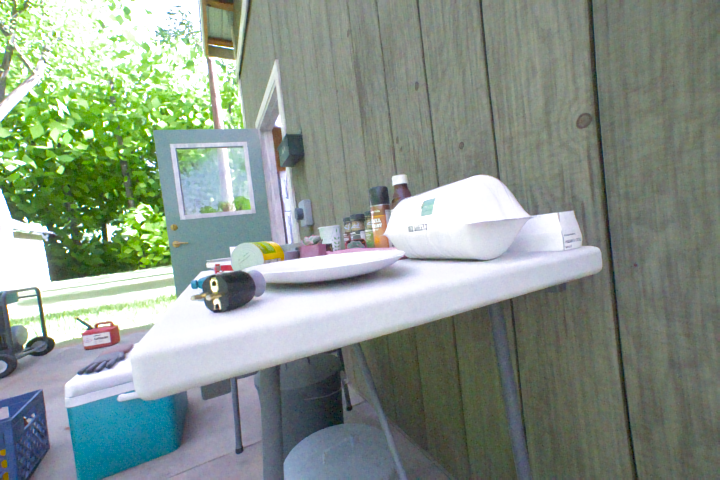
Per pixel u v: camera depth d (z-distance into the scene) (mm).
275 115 2873
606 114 494
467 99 739
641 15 448
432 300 327
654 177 452
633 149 469
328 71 1450
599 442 566
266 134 3190
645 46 447
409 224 547
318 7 1464
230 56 4361
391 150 1058
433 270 421
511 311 706
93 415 1176
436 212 476
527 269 397
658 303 466
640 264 478
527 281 396
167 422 1280
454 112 781
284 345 257
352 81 1249
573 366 589
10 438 1176
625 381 517
